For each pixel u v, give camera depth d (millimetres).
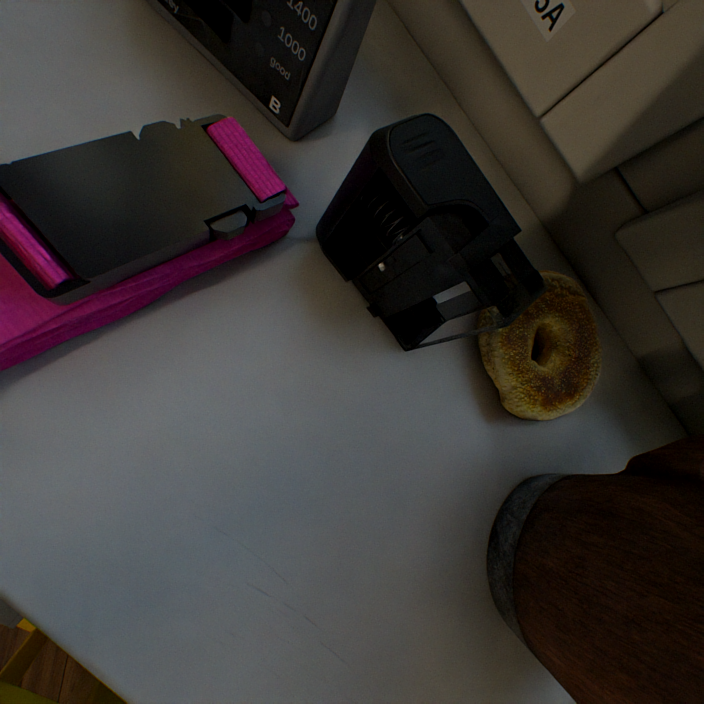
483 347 210
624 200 224
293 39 148
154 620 134
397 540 178
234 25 156
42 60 150
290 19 143
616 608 128
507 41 195
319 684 153
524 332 203
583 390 218
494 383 211
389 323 190
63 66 153
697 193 191
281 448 163
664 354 272
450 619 183
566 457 237
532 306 208
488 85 234
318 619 157
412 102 234
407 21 243
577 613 138
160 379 148
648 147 186
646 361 286
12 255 106
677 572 123
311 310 180
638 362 292
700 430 293
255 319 168
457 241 125
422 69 243
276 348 170
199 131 133
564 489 183
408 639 172
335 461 172
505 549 184
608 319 285
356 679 159
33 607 121
